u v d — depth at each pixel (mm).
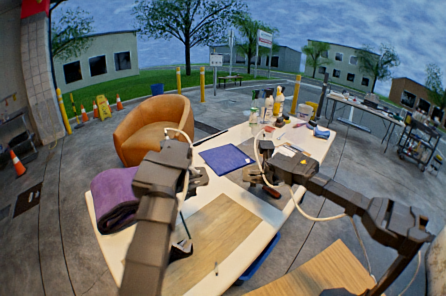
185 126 1565
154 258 137
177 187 248
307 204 1439
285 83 10116
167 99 1927
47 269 609
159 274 128
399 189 1491
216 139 916
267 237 419
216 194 562
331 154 2262
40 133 2155
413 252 116
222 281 314
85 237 983
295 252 1029
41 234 837
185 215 479
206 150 798
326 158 2159
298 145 889
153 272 127
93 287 667
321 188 280
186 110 1695
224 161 724
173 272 323
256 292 401
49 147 2215
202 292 288
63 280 608
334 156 2213
